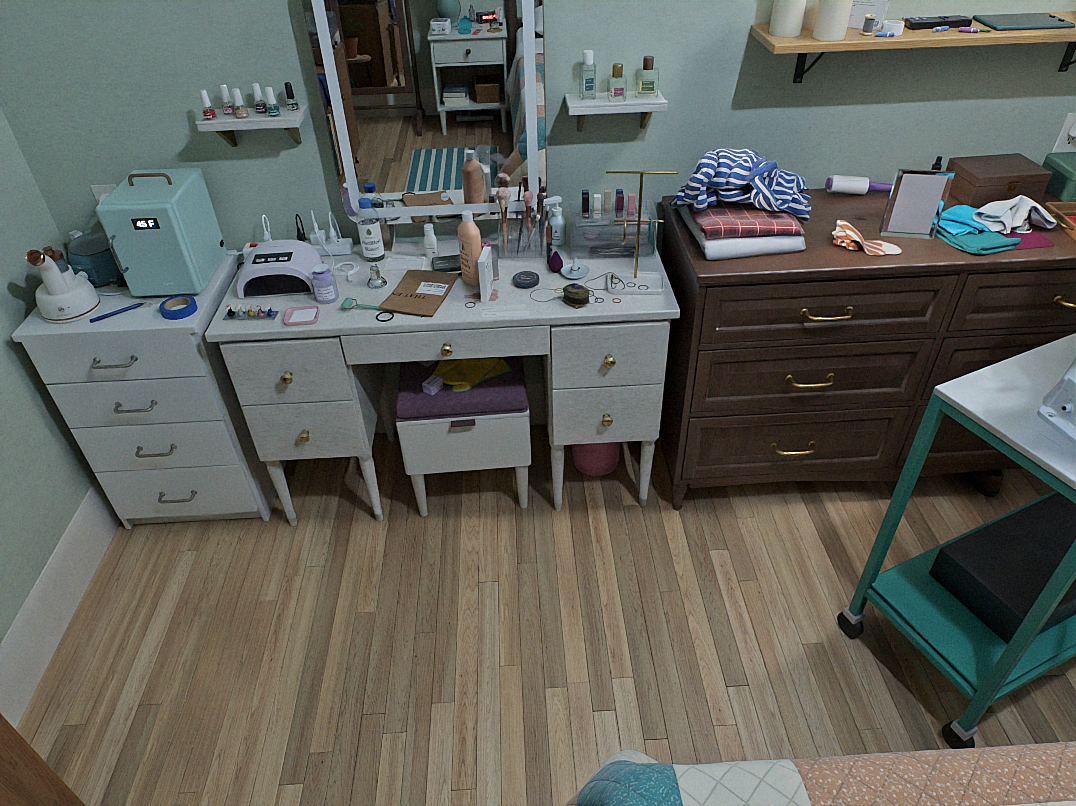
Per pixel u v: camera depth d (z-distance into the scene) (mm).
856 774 1156
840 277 1854
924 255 1866
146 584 2214
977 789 1129
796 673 1937
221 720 1878
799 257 1875
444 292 1995
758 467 2265
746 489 2450
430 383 2139
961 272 1864
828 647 1993
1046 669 1708
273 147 2068
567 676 1947
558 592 2154
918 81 2046
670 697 1894
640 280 2014
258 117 1931
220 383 2067
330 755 1802
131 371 1983
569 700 1895
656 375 2031
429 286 2018
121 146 2045
